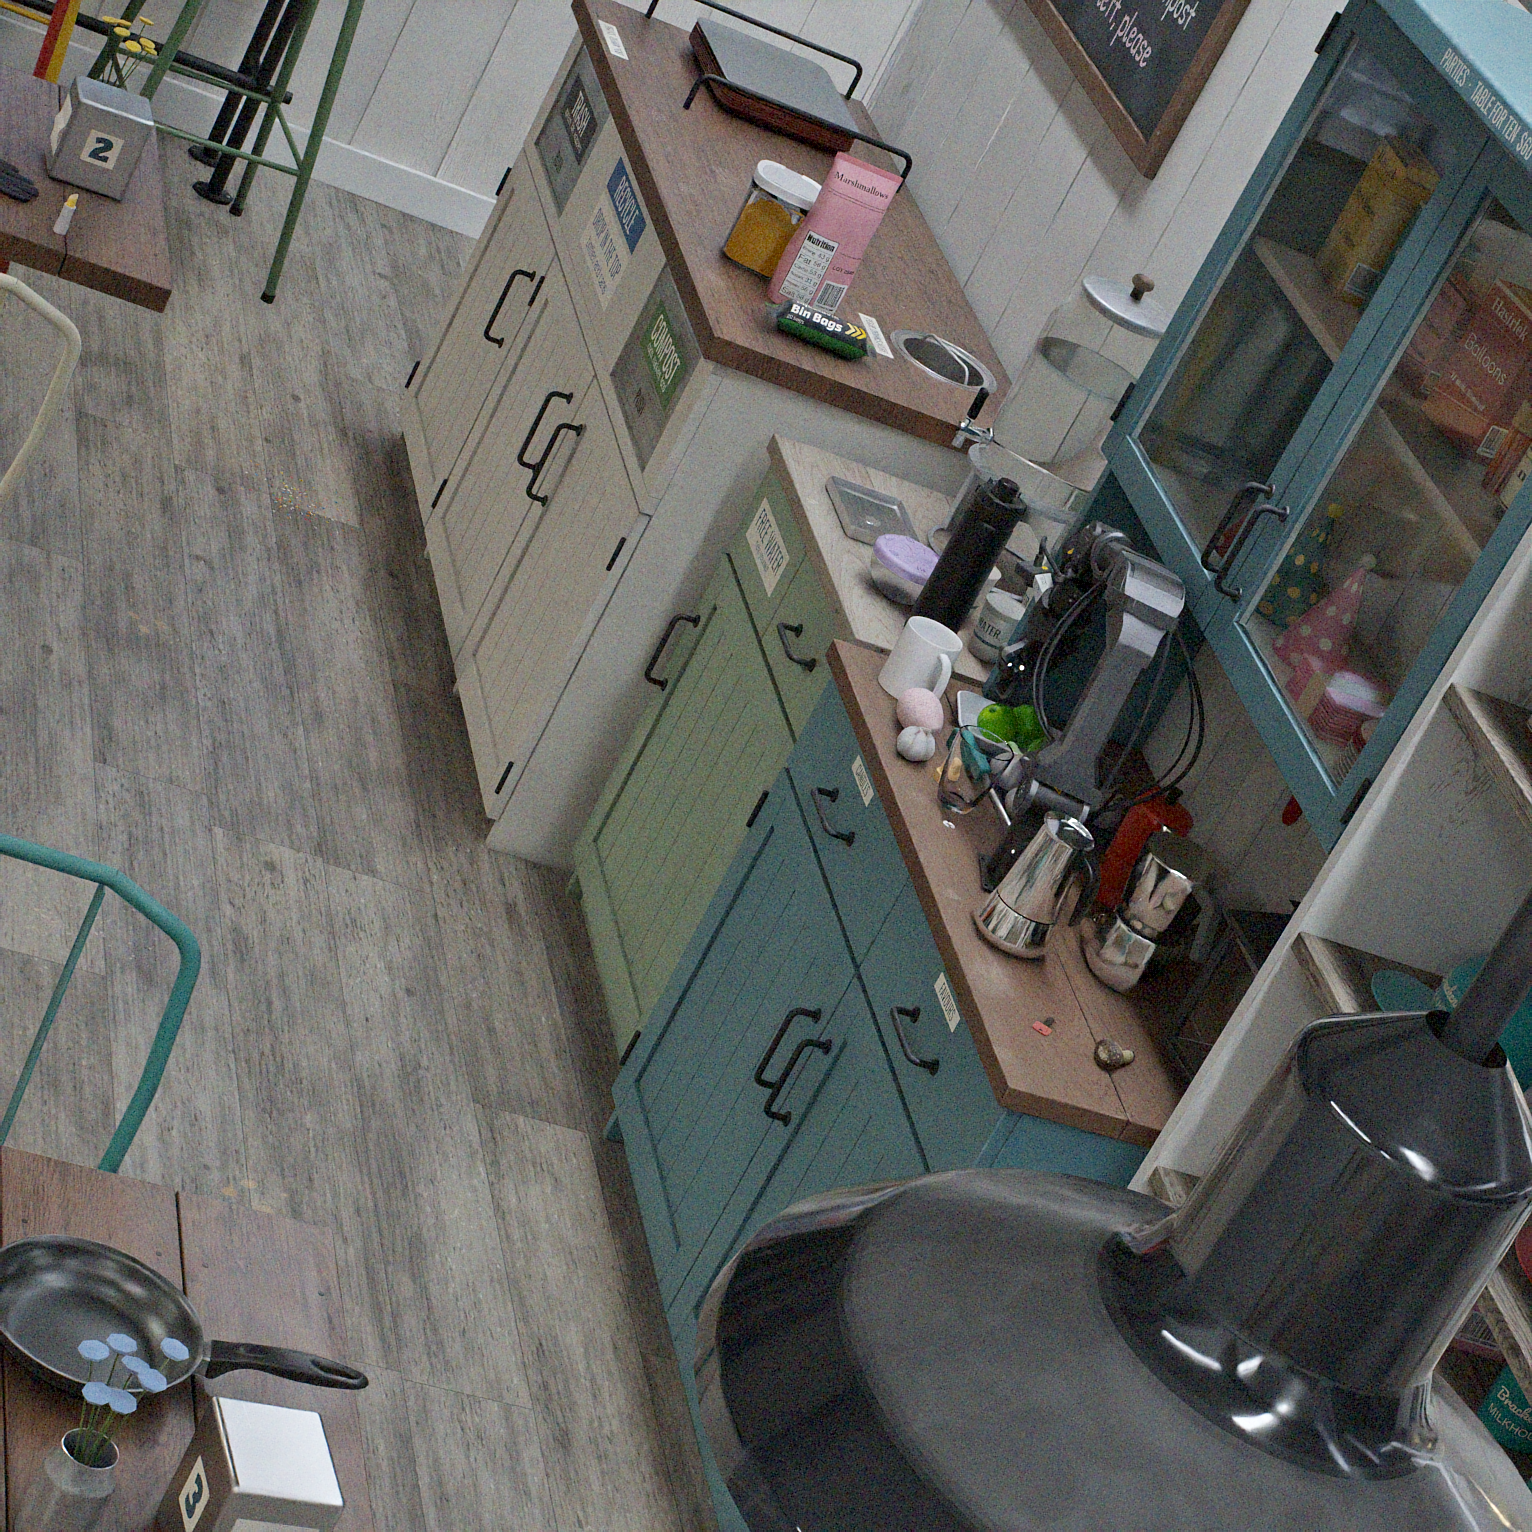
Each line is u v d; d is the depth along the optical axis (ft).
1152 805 15.789
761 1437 3.613
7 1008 16.396
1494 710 13.260
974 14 22.435
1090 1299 3.741
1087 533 16.243
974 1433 3.589
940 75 22.625
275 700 20.006
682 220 19.767
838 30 27.415
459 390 22.641
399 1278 16.142
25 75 18.933
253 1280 11.418
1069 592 16.308
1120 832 15.880
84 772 18.411
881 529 18.275
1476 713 13.138
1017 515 17.051
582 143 21.889
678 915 18.117
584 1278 16.834
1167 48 19.706
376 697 20.604
